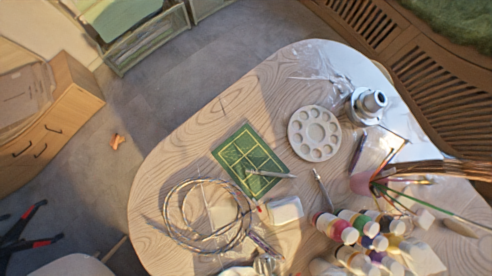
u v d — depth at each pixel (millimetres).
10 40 770
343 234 293
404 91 1191
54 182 1151
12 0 707
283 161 474
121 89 1343
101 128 1267
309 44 563
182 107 1303
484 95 800
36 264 995
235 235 430
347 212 383
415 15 794
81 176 1174
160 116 1288
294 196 445
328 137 480
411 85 1092
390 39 1037
